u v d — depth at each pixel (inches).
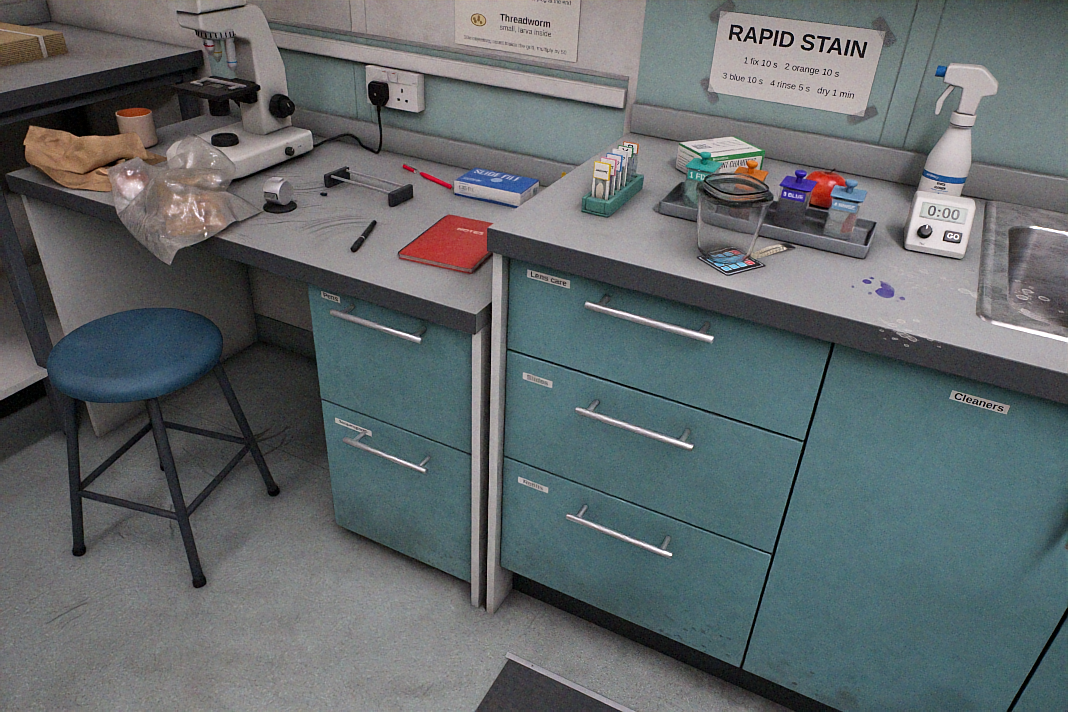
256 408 91.06
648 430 50.43
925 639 50.00
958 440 43.08
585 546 60.15
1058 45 51.73
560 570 62.69
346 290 56.92
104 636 64.55
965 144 52.10
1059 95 52.92
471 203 68.80
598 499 57.29
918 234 48.32
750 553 53.21
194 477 80.89
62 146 70.99
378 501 69.39
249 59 71.15
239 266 96.76
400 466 65.80
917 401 43.12
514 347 54.32
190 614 66.74
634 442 53.36
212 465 82.54
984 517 44.44
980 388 41.26
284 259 58.37
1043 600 45.13
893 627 50.69
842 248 47.59
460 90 73.21
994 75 54.05
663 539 56.20
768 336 45.36
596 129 68.93
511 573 69.33
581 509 57.69
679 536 55.39
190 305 91.57
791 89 60.23
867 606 50.86
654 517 55.63
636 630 65.73
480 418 57.90
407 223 64.57
